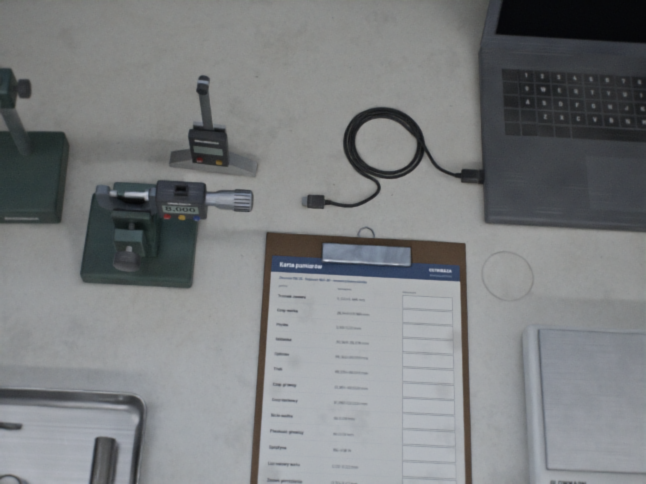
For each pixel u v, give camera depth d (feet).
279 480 3.075
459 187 3.568
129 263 3.078
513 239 3.490
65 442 3.091
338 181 3.552
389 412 3.185
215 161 3.428
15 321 3.264
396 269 3.400
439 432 3.166
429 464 3.121
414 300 3.355
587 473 3.031
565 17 3.654
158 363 3.229
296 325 3.294
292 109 3.671
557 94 3.686
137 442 3.095
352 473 3.096
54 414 3.127
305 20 3.847
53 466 3.058
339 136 3.632
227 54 3.760
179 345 3.259
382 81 3.745
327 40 3.812
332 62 3.770
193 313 3.309
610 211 3.491
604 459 3.029
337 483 3.080
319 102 3.690
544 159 3.568
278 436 3.133
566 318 3.372
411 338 3.296
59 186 3.382
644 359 3.175
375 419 3.173
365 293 3.356
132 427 3.122
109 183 3.500
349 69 3.760
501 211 3.468
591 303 3.401
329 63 3.767
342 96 3.707
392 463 3.116
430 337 3.301
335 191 3.534
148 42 3.764
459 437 3.163
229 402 3.186
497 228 3.505
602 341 3.193
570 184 3.529
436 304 3.353
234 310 3.321
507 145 3.585
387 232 3.475
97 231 3.340
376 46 3.812
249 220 3.467
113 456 3.036
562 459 3.022
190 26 3.806
